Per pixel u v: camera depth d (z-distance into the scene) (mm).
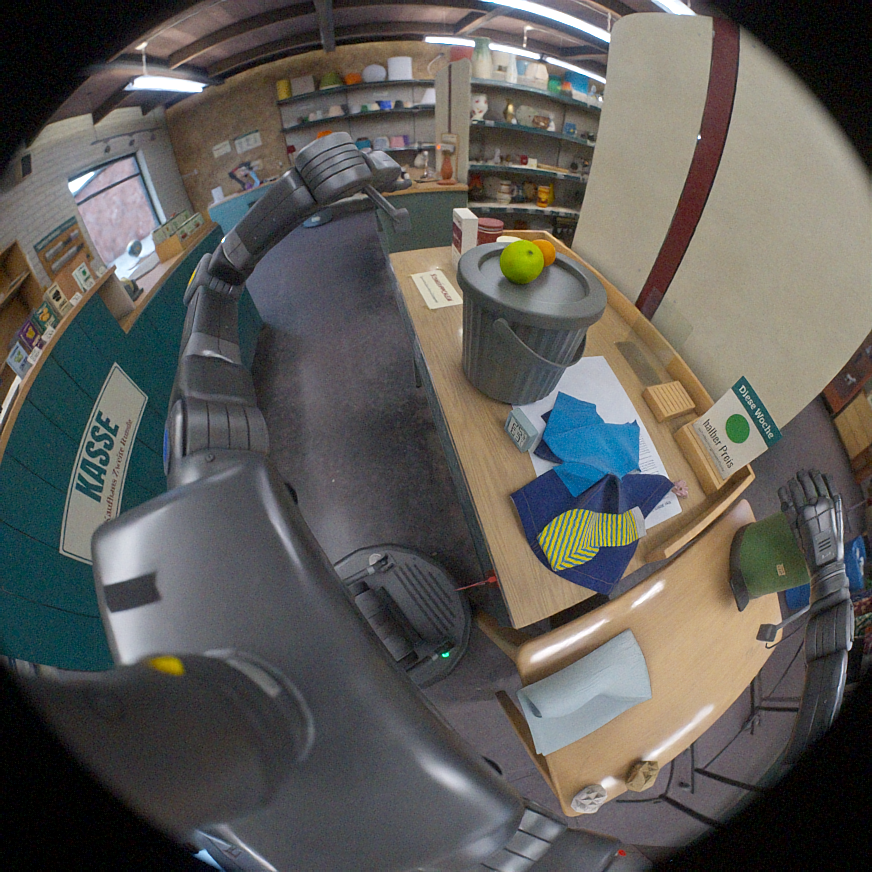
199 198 2679
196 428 180
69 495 280
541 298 383
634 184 512
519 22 882
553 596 363
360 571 758
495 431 525
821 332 171
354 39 1360
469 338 483
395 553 856
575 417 522
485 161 1491
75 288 416
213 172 2445
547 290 396
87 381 393
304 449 1340
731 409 373
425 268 861
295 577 118
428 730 80
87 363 391
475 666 821
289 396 1525
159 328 756
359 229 2949
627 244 653
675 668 245
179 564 100
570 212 1875
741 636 231
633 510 416
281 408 1480
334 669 92
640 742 172
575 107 1156
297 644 96
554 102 1207
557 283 411
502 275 417
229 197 2602
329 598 119
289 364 1667
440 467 1291
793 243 165
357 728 74
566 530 398
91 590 250
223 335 283
